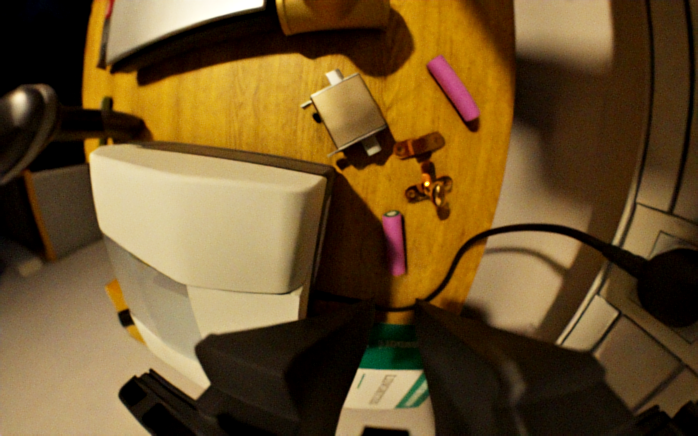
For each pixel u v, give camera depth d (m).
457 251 0.221
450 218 0.207
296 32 0.127
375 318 0.252
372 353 0.204
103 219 0.065
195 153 0.103
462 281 0.236
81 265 0.421
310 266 0.112
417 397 0.215
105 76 0.125
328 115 0.145
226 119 0.167
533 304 0.181
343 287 0.233
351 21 0.118
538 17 0.134
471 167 0.189
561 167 0.155
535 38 0.151
